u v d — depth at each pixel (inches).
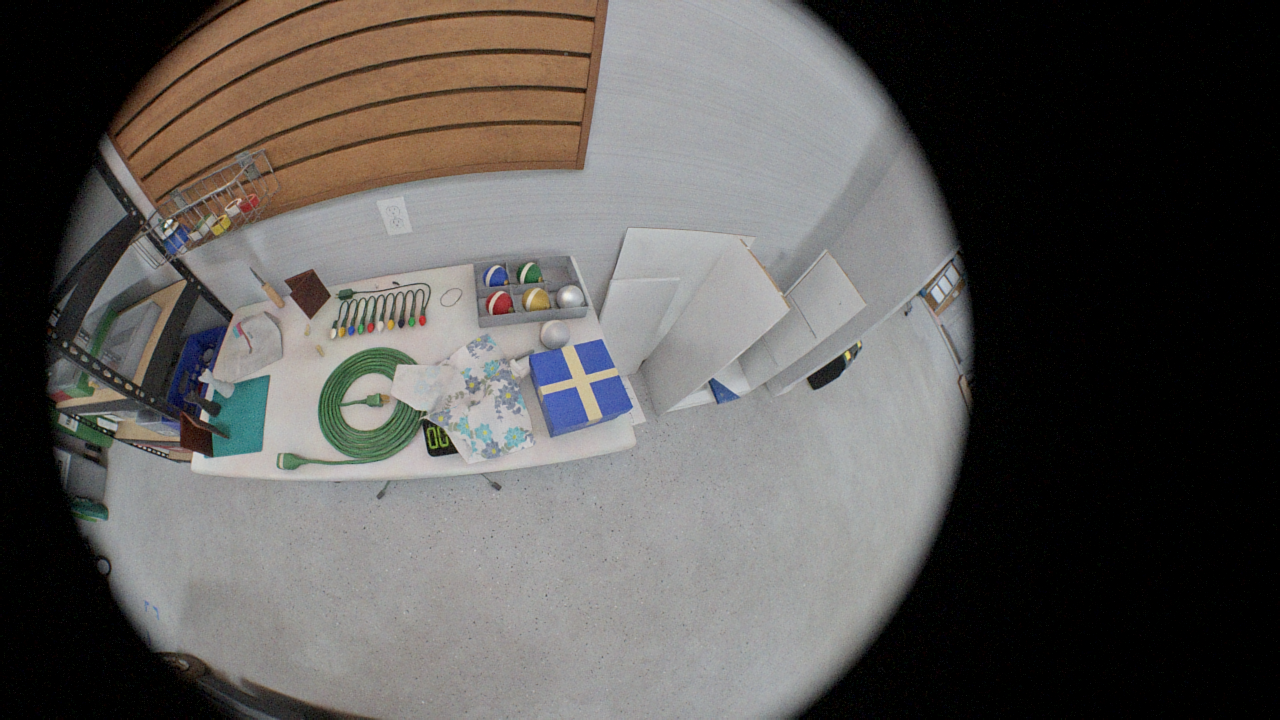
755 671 24.71
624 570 39.62
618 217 29.89
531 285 28.93
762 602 32.63
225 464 20.41
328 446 22.13
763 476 45.60
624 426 23.21
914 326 69.84
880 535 31.84
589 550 41.72
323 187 21.03
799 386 55.43
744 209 28.48
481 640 34.13
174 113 9.17
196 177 15.32
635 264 36.26
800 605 30.00
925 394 50.13
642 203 28.23
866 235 25.49
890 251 21.48
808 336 35.68
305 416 23.38
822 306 32.00
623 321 44.53
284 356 26.55
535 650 33.19
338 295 29.56
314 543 40.64
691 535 41.62
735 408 53.42
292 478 20.72
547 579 39.52
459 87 16.19
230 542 37.91
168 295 22.46
